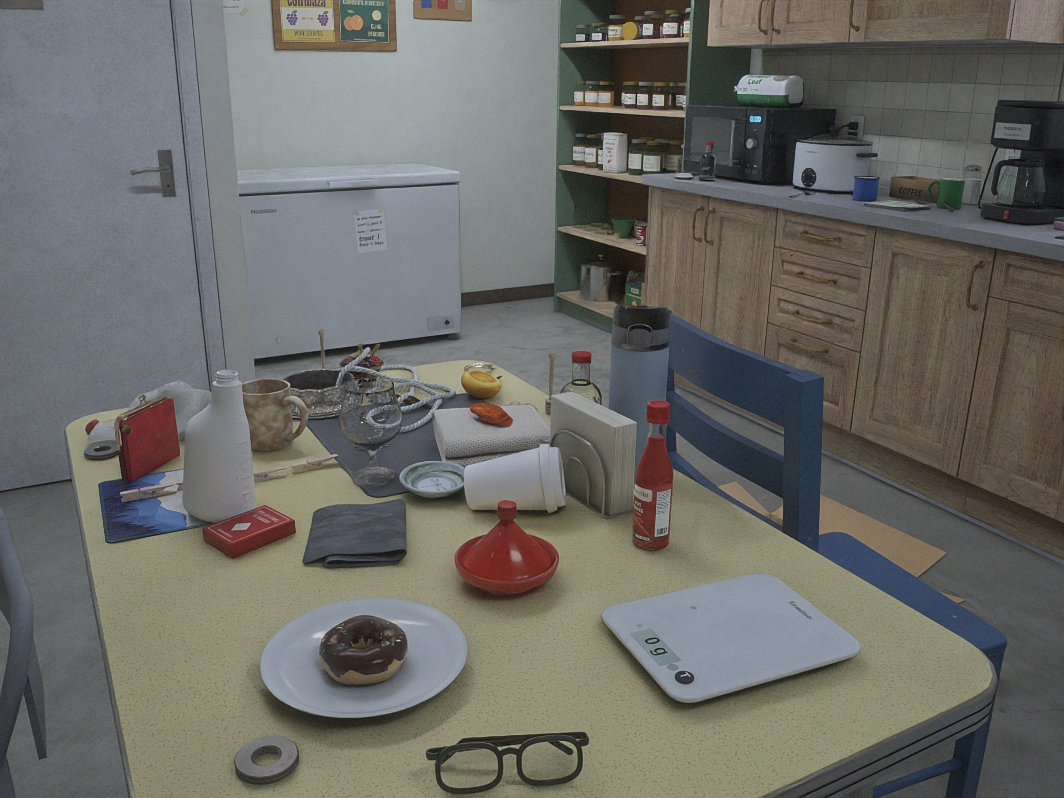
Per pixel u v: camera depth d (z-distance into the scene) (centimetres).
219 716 83.1
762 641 92.1
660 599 99.5
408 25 488.1
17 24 265.3
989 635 148.5
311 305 440.0
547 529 118.7
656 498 110.7
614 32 460.0
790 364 341.0
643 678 89.3
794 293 333.4
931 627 97.7
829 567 109.8
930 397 288.0
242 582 105.5
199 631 95.9
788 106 367.9
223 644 93.8
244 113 462.0
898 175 354.4
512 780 76.0
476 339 485.0
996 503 279.7
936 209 301.9
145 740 79.8
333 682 87.2
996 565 262.1
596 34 474.2
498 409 141.2
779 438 355.1
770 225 338.8
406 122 503.5
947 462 285.8
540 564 103.5
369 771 76.8
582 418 123.4
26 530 277.2
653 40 422.0
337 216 433.2
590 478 124.3
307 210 425.6
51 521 283.2
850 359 314.7
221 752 78.6
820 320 324.4
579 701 85.9
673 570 109.0
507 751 74.6
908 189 326.2
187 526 117.9
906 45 337.9
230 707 84.4
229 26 446.4
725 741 80.7
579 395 129.3
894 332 296.6
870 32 317.8
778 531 118.6
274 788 74.7
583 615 99.8
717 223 364.6
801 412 115.7
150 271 304.2
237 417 115.3
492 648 93.8
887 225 287.3
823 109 366.1
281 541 114.9
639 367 125.0
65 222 287.5
